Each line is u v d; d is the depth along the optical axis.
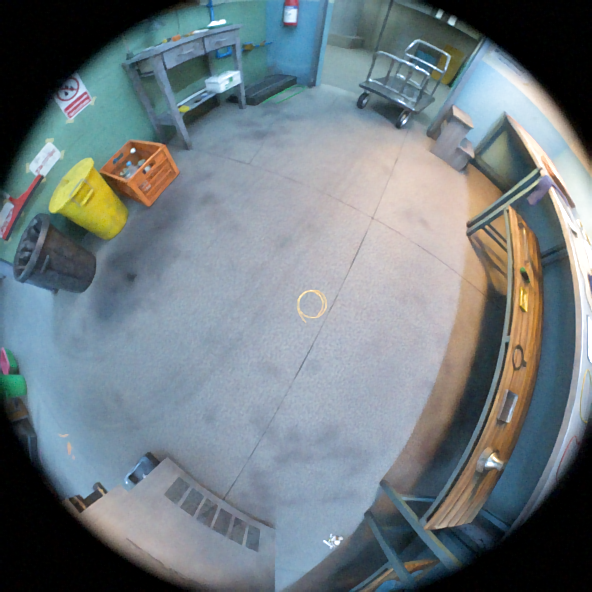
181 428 0.788
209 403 0.839
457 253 1.158
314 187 1.161
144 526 0.265
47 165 0.408
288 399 0.879
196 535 0.374
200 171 1.139
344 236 1.094
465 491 0.394
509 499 0.348
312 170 1.197
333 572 0.539
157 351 0.868
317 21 0.735
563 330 0.588
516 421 0.472
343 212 1.133
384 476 0.799
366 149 1.311
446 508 0.376
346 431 0.859
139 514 0.300
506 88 0.539
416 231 1.157
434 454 0.838
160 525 0.317
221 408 0.839
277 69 1.459
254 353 0.916
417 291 1.059
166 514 0.387
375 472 0.805
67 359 0.758
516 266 0.649
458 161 1.324
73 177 0.514
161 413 0.793
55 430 0.580
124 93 0.580
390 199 1.198
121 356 0.833
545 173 0.439
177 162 1.154
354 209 1.146
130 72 0.464
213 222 1.053
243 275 0.997
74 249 0.712
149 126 0.972
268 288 0.992
